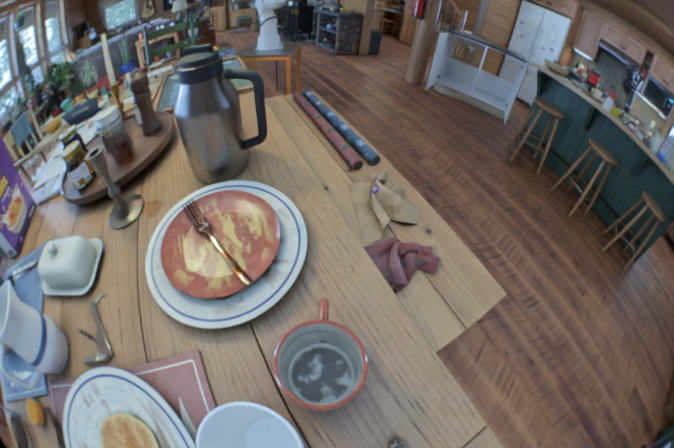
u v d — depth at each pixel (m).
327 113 1.232
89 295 0.261
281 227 0.399
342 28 3.411
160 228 0.354
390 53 4.266
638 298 1.231
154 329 0.267
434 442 0.226
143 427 0.161
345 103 2.444
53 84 1.683
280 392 0.262
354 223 0.839
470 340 1.052
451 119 2.534
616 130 1.438
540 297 1.226
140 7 3.694
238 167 0.473
